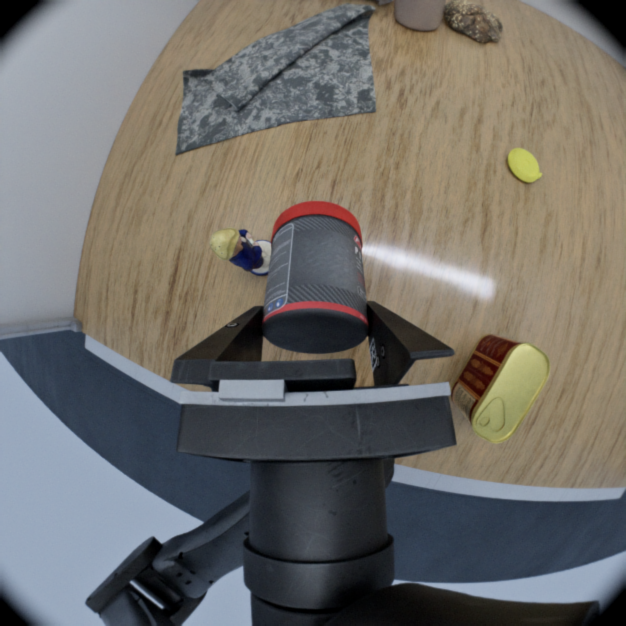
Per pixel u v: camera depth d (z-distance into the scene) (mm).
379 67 268
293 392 90
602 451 237
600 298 233
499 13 197
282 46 275
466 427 288
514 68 220
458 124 258
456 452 293
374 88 270
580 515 877
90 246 386
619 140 183
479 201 265
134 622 73
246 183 319
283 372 89
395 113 273
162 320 359
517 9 180
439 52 245
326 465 79
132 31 242
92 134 311
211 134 320
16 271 264
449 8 204
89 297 394
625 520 733
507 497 282
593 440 242
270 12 284
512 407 203
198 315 346
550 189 239
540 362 194
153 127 343
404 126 273
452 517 1071
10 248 242
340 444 79
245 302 331
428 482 306
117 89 304
